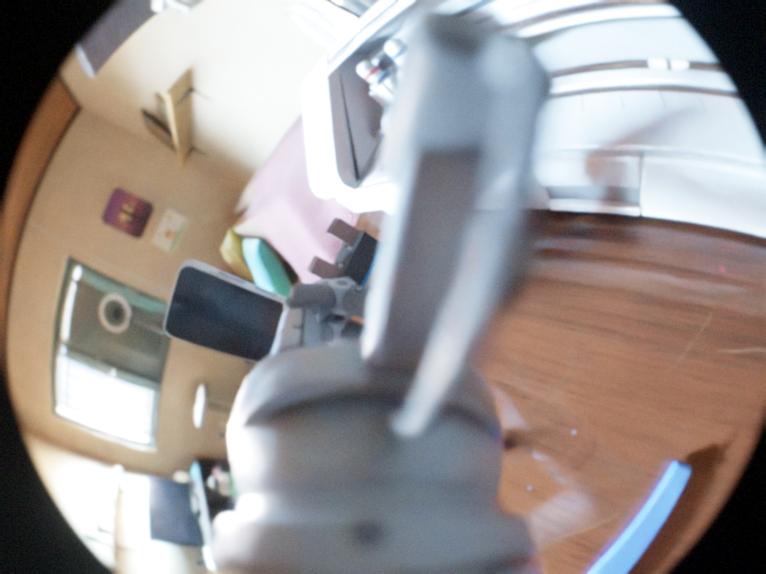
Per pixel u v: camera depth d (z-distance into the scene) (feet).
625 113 0.250
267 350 0.673
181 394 5.331
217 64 1.632
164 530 2.658
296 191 1.408
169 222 4.782
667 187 0.229
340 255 0.639
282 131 2.768
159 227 4.623
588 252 0.404
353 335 0.399
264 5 0.985
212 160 4.287
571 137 0.323
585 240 0.415
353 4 0.616
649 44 0.194
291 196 1.442
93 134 2.702
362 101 0.728
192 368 5.557
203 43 1.314
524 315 0.464
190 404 5.507
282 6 1.010
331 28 1.213
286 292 3.620
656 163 0.212
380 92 0.645
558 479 0.295
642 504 0.172
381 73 0.605
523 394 0.407
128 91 1.935
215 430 6.010
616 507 0.201
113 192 3.572
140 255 4.382
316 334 0.315
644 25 0.192
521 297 0.481
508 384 0.435
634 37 0.222
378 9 0.406
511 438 0.387
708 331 0.195
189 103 2.303
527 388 0.406
